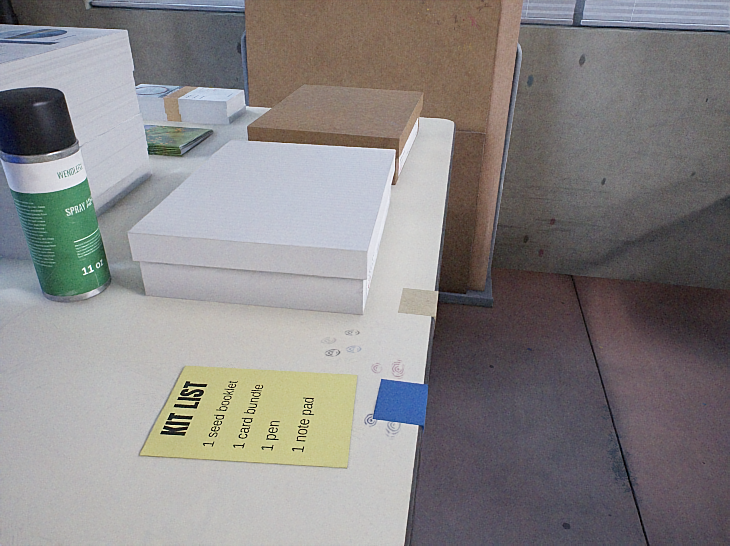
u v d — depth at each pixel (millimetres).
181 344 525
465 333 2031
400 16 1901
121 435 428
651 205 2203
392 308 582
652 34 1917
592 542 1332
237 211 600
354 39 1953
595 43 1958
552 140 2143
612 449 1578
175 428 434
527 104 2094
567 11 1953
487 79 1936
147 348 519
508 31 1874
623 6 1919
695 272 2308
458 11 1868
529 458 1545
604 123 2083
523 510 1404
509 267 2434
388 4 1893
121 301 584
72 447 418
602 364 1896
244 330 545
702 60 1931
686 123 2037
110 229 725
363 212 603
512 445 1584
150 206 789
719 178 2112
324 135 851
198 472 400
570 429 1640
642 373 1860
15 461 406
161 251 559
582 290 2297
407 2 1881
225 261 555
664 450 1579
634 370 1872
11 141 498
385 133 849
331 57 1989
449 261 2190
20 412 447
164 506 376
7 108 483
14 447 417
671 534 1354
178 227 564
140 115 838
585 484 1475
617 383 1815
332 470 404
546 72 2029
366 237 553
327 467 406
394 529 364
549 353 1941
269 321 559
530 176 2224
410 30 1913
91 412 448
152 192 831
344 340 534
